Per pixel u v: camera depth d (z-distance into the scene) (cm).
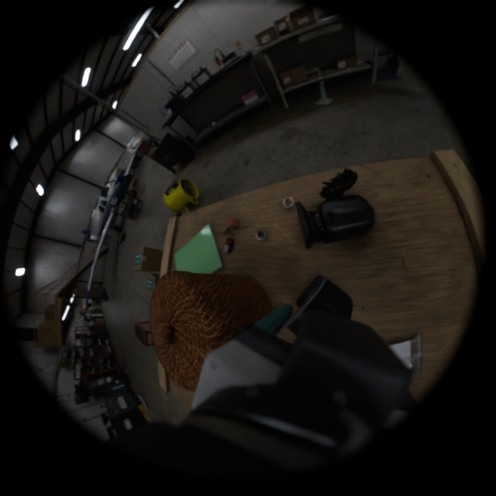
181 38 69.0
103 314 609.0
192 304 14.5
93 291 508.1
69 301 458.5
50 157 411.0
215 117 208.3
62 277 537.9
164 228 230.7
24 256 334.0
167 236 59.2
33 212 393.0
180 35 64.8
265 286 29.9
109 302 480.0
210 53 95.4
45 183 460.2
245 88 151.9
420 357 8.0
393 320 13.7
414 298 12.3
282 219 31.9
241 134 180.5
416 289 12.5
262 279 30.8
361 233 18.8
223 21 54.1
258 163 141.7
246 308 18.9
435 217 11.9
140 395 169.5
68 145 543.7
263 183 130.0
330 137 99.0
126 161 1108.3
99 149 845.5
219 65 110.0
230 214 42.1
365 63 58.8
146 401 154.3
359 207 17.9
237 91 157.6
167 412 116.1
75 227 716.6
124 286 327.4
